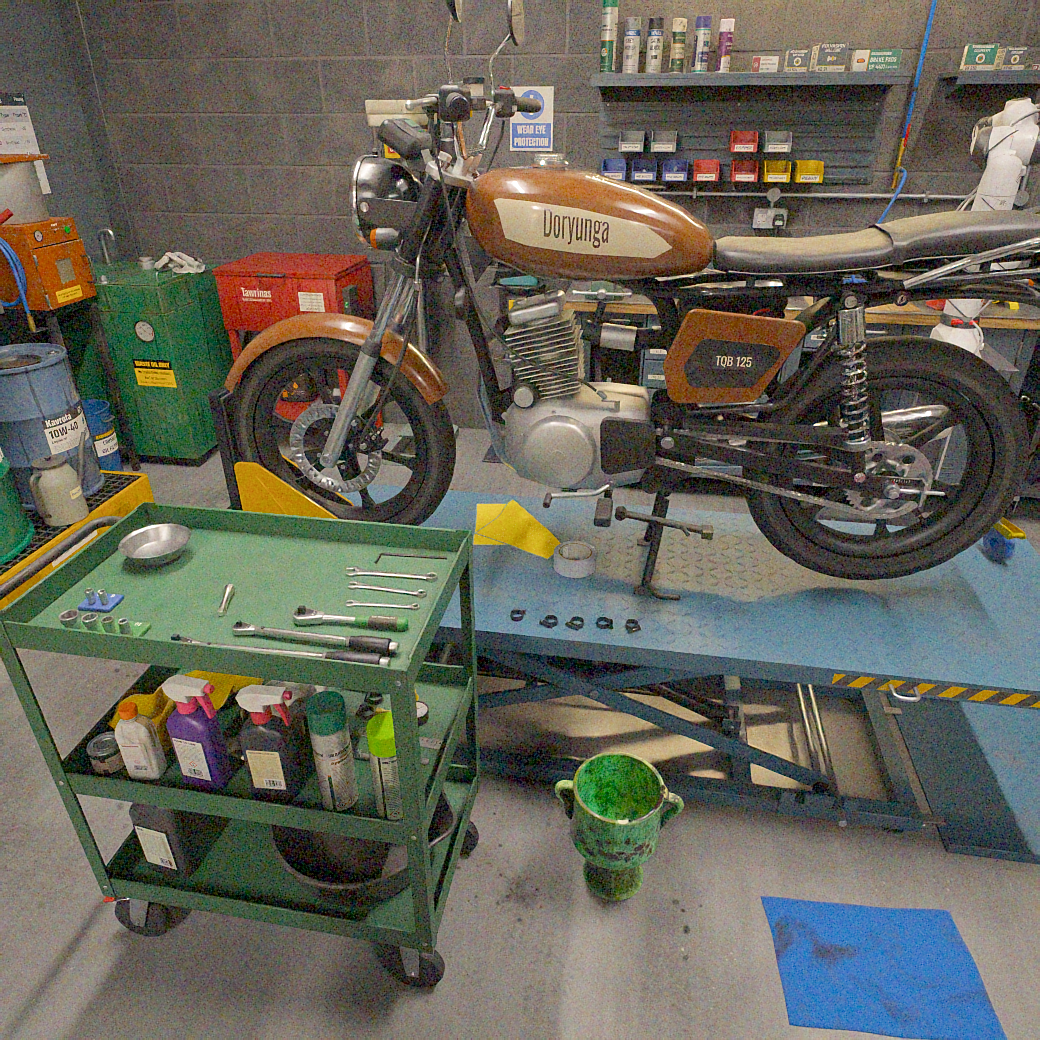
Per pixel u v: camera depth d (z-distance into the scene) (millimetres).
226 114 3688
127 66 3658
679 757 2113
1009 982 1570
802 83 2995
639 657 1669
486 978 1580
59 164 3678
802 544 1791
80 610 1306
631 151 3289
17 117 3414
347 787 1316
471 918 1697
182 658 1162
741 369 1528
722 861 1823
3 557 2735
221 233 3977
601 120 3400
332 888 1429
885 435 1704
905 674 1576
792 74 2986
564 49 3303
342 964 1606
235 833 1660
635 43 3102
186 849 1536
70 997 1548
